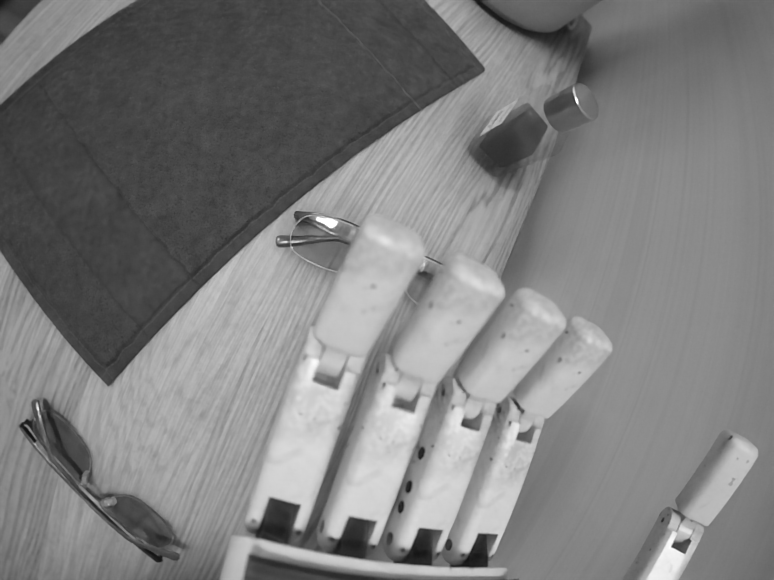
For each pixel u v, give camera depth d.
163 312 0.176
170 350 0.180
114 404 0.165
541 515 0.154
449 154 0.246
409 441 0.082
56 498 0.143
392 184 0.230
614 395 0.158
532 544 0.147
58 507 0.143
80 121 0.148
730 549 0.071
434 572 0.070
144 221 0.170
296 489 0.073
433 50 0.238
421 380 0.086
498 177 0.263
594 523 0.127
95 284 0.159
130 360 0.168
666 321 0.150
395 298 0.071
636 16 0.287
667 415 0.126
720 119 0.154
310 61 0.203
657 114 0.211
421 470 0.086
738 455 0.064
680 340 0.138
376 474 0.079
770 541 0.060
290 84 0.199
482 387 0.084
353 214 0.220
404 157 0.232
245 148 0.191
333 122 0.211
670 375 0.135
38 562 0.130
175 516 0.177
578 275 0.224
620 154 0.236
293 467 0.073
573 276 0.228
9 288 0.136
